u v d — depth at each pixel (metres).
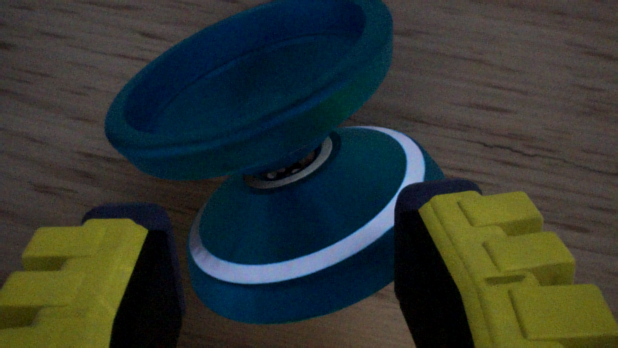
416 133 0.183
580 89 0.169
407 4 0.166
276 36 0.170
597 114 0.172
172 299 0.123
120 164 0.207
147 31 0.182
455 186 0.123
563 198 0.186
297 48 0.167
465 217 0.117
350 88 0.129
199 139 0.127
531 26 0.163
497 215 0.116
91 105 0.197
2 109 0.204
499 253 0.108
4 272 0.240
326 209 0.147
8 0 0.185
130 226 0.119
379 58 0.134
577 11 0.160
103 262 0.112
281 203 0.150
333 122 0.130
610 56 0.164
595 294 0.100
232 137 0.125
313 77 0.162
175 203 0.211
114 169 0.208
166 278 0.120
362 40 0.135
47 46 0.190
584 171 0.180
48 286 0.107
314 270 0.142
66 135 0.205
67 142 0.206
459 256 0.109
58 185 0.215
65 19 0.185
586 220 0.188
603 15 0.159
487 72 0.171
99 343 0.099
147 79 0.161
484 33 0.166
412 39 0.170
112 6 0.180
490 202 0.119
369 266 0.142
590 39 0.162
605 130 0.173
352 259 0.142
